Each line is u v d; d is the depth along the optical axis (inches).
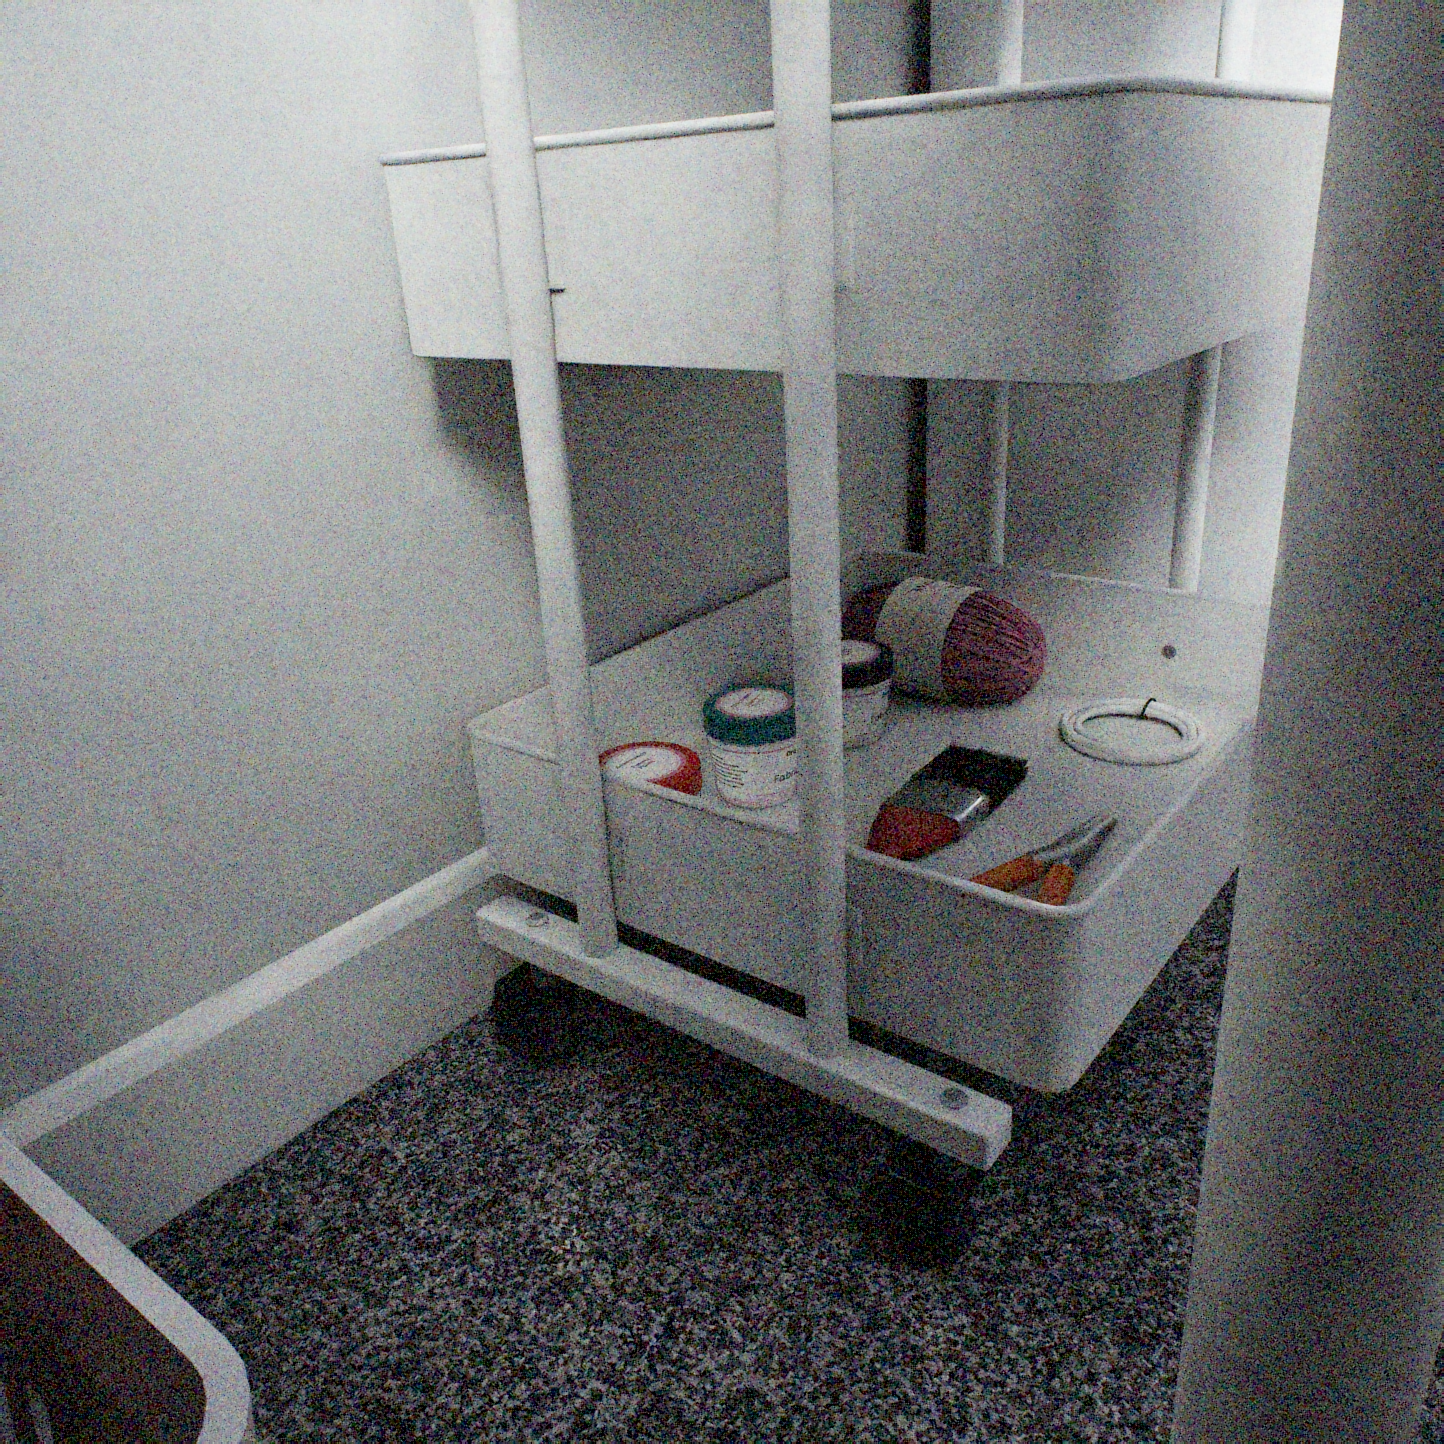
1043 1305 20.75
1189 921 23.25
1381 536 5.70
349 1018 26.13
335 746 25.08
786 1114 25.40
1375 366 5.50
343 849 25.77
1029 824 27.37
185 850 22.89
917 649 32.85
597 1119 25.60
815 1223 22.70
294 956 25.12
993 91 14.55
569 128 26.60
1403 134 5.14
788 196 15.83
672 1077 26.69
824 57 15.25
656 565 31.85
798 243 16.02
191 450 21.41
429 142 23.92
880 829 26.44
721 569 34.06
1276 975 6.87
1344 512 5.81
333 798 25.30
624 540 30.69
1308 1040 6.81
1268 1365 7.75
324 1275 22.22
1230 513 34.72
